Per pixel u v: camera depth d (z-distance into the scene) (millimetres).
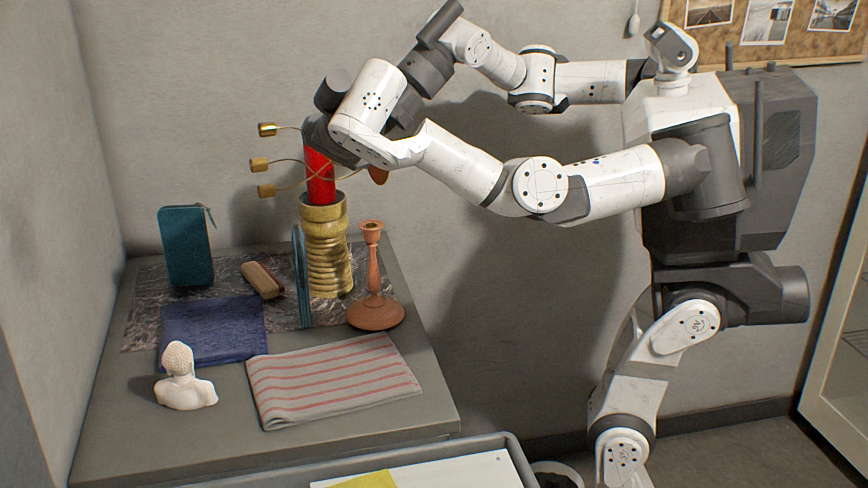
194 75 1595
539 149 1875
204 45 1571
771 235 1280
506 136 1836
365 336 1439
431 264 1957
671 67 1214
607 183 1042
